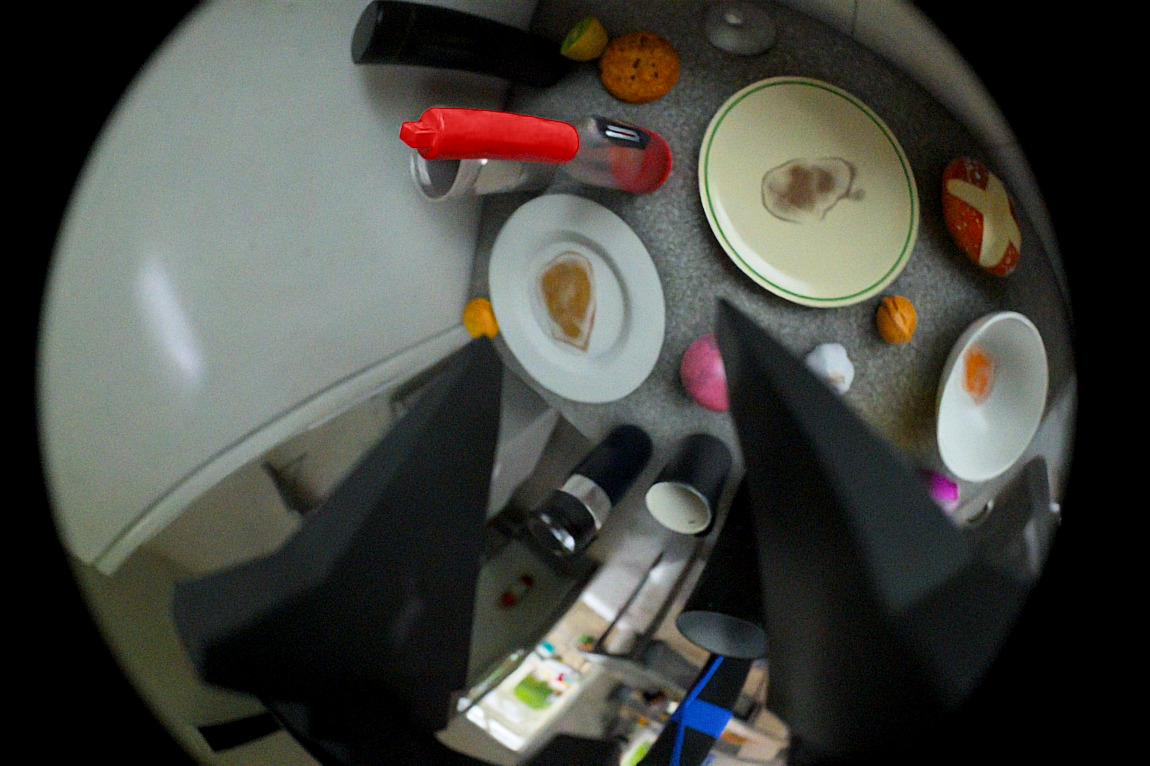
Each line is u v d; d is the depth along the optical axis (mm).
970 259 79
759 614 172
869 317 187
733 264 258
